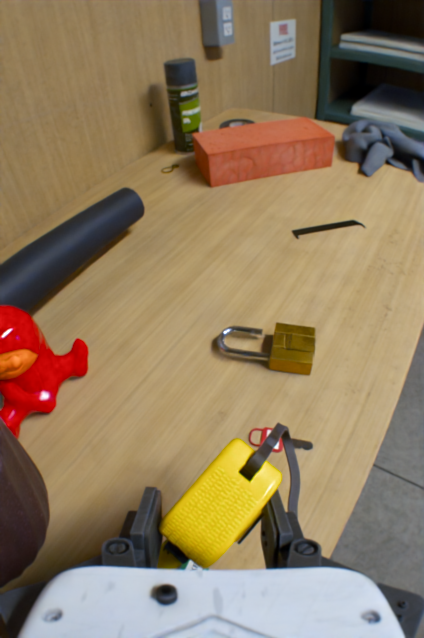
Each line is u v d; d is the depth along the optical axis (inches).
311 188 24.58
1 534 7.40
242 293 18.08
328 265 19.00
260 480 6.02
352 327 16.08
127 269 20.10
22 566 8.70
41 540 9.71
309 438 12.84
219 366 15.30
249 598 3.31
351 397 13.77
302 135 25.06
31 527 8.85
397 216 21.74
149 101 28.69
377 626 2.79
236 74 36.82
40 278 16.32
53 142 23.11
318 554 4.70
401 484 42.89
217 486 5.95
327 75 53.13
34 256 16.24
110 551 4.81
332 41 54.02
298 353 14.35
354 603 3.14
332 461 12.17
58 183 24.95
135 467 12.63
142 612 3.09
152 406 14.27
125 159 29.41
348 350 15.27
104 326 17.36
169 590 3.30
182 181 26.62
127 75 25.57
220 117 36.24
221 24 28.54
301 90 51.56
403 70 65.88
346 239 20.41
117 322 17.47
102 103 24.97
